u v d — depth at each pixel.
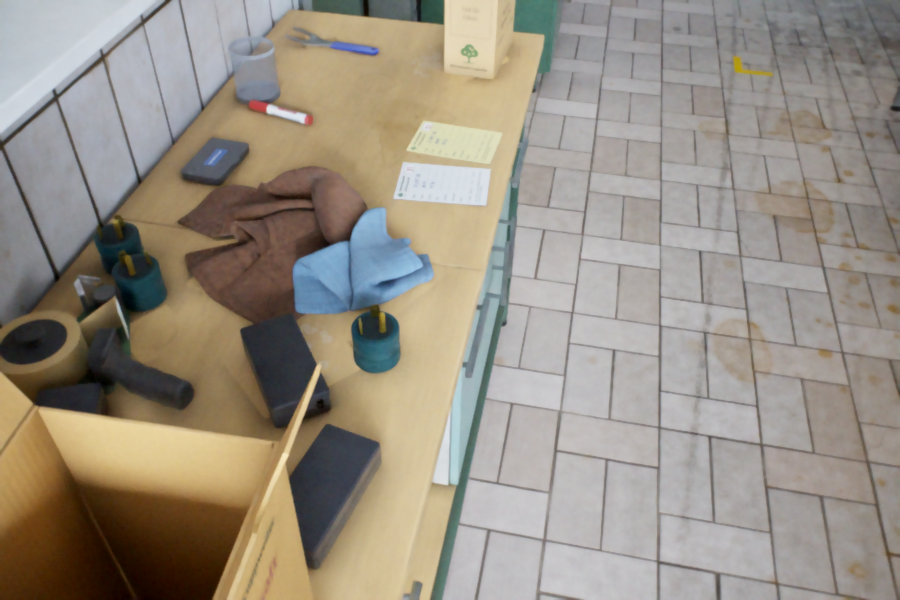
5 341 0.953
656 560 1.743
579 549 1.758
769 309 2.338
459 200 1.267
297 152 1.365
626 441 1.977
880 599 1.683
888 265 2.495
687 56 3.543
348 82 1.551
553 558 1.741
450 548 1.612
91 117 1.171
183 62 1.412
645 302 2.353
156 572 0.694
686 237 2.584
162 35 1.330
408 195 1.275
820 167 2.899
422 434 0.927
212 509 0.605
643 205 2.710
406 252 1.127
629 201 2.726
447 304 1.090
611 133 3.052
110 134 1.225
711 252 2.532
